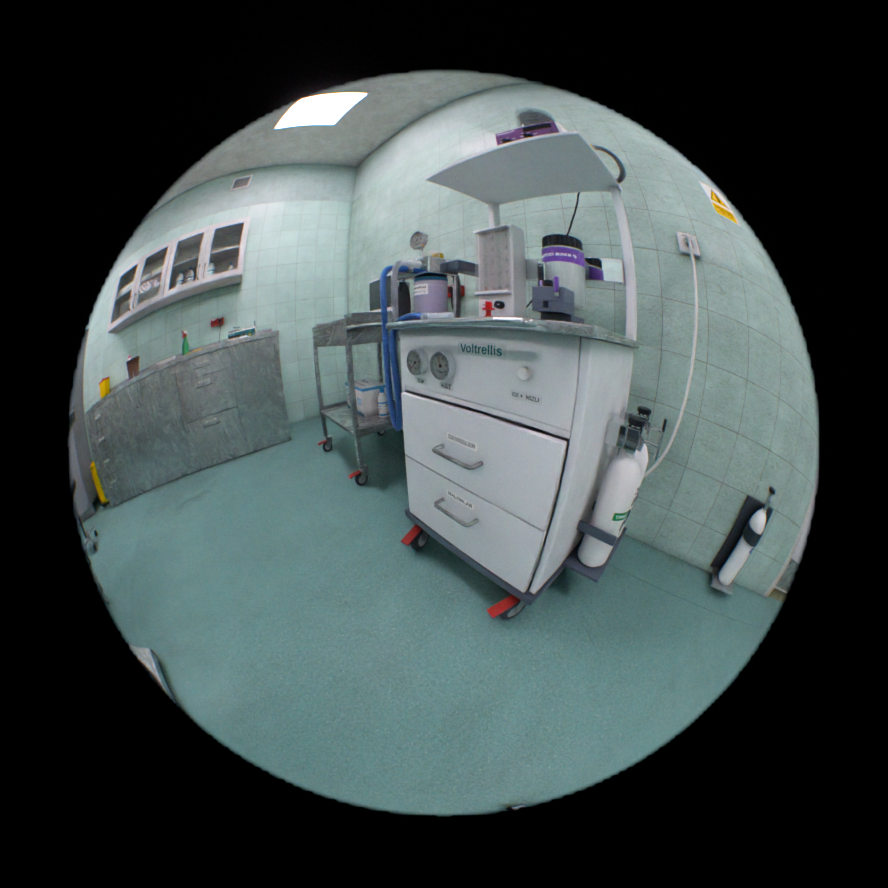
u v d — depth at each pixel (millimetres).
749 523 413
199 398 1323
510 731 326
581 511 618
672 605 559
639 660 421
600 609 659
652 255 556
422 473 809
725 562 527
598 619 624
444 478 732
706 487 639
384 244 1680
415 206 1313
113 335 568
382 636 634
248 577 748
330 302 2254
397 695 450
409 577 865
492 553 663
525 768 185
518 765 202
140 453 974
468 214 1076
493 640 623
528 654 561
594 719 287
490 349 519
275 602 679
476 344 542
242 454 1735
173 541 769
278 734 209
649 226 492
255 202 1192
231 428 1576
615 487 548
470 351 560
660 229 462
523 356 468
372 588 809
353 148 1208
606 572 804
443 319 474
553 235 507
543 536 530
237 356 1457
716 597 469
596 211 625
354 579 839
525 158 380
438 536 844
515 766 201
